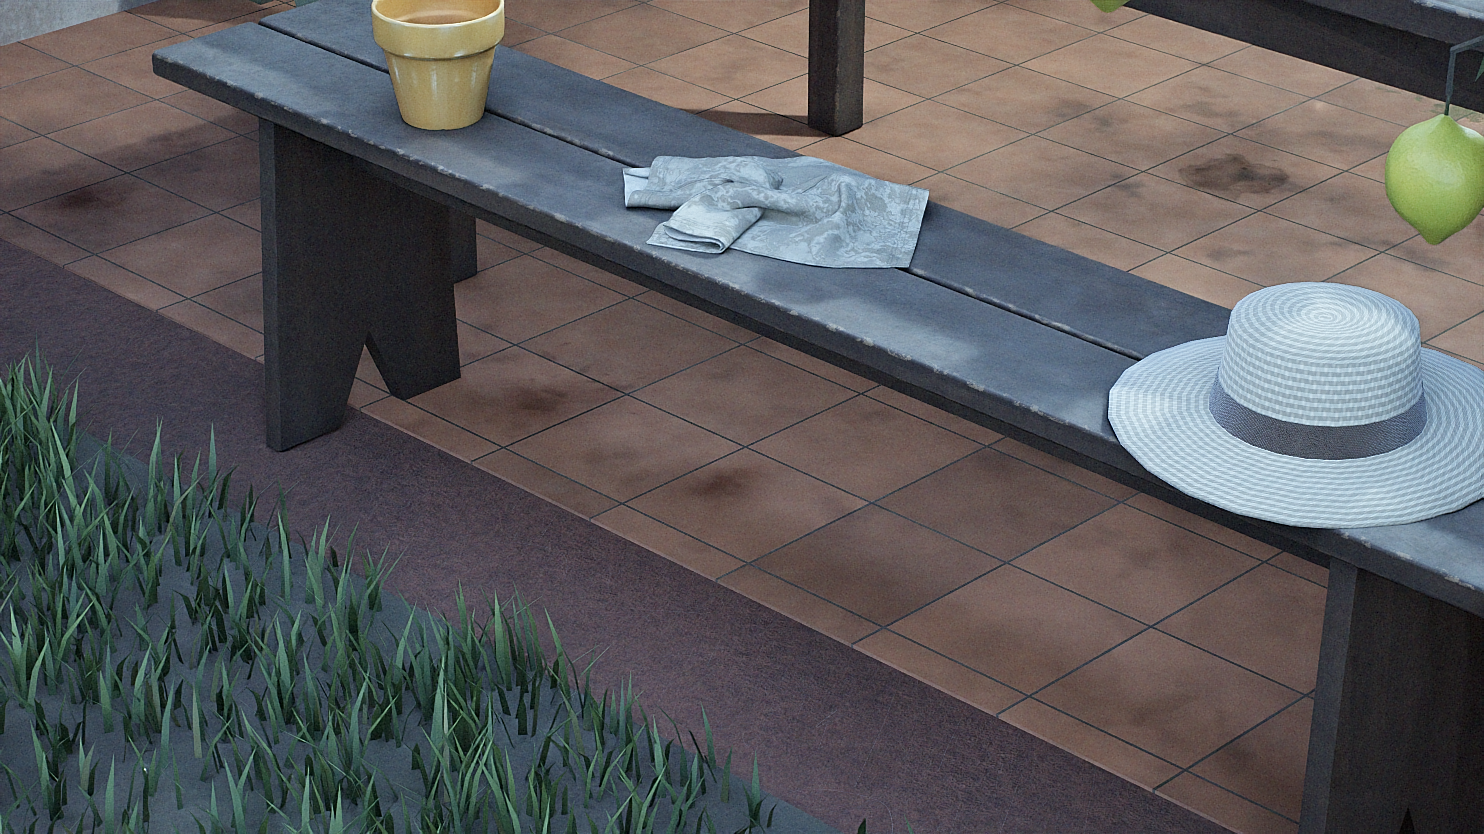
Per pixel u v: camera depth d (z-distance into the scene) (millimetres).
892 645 3556
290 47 3872
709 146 3605
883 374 3374
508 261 4449
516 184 3508
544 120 3671
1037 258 3342
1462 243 4512
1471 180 2004
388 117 3677
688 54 5151
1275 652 3546
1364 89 5025
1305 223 4571
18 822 3248
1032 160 4771
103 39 5200
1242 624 3599
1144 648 3553
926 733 3407
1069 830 3250
